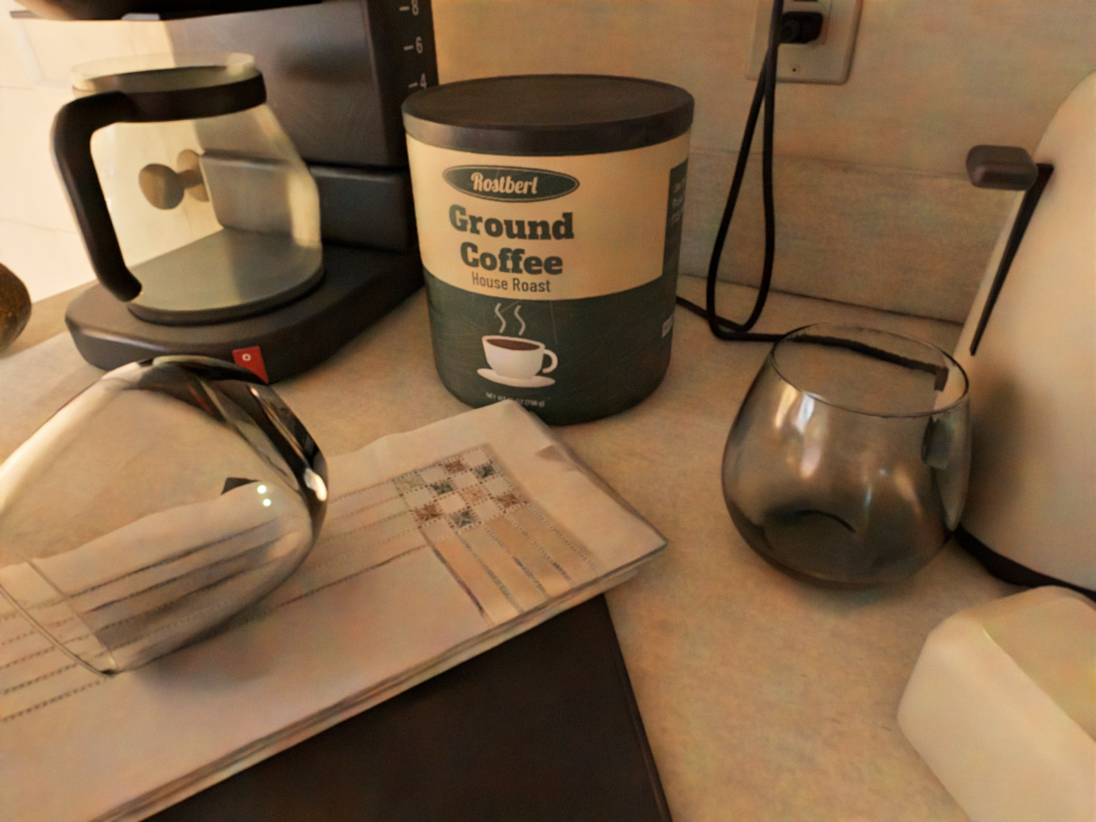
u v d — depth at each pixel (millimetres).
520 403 391
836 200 498
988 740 206
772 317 515
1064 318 246
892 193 479
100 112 355
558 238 336
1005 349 280
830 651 272
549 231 334
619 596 297
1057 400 254
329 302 460
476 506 318
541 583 276
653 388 420
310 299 464
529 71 579
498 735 235
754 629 281
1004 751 201
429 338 496
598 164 321
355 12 441
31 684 244
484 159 322
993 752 205
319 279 485
